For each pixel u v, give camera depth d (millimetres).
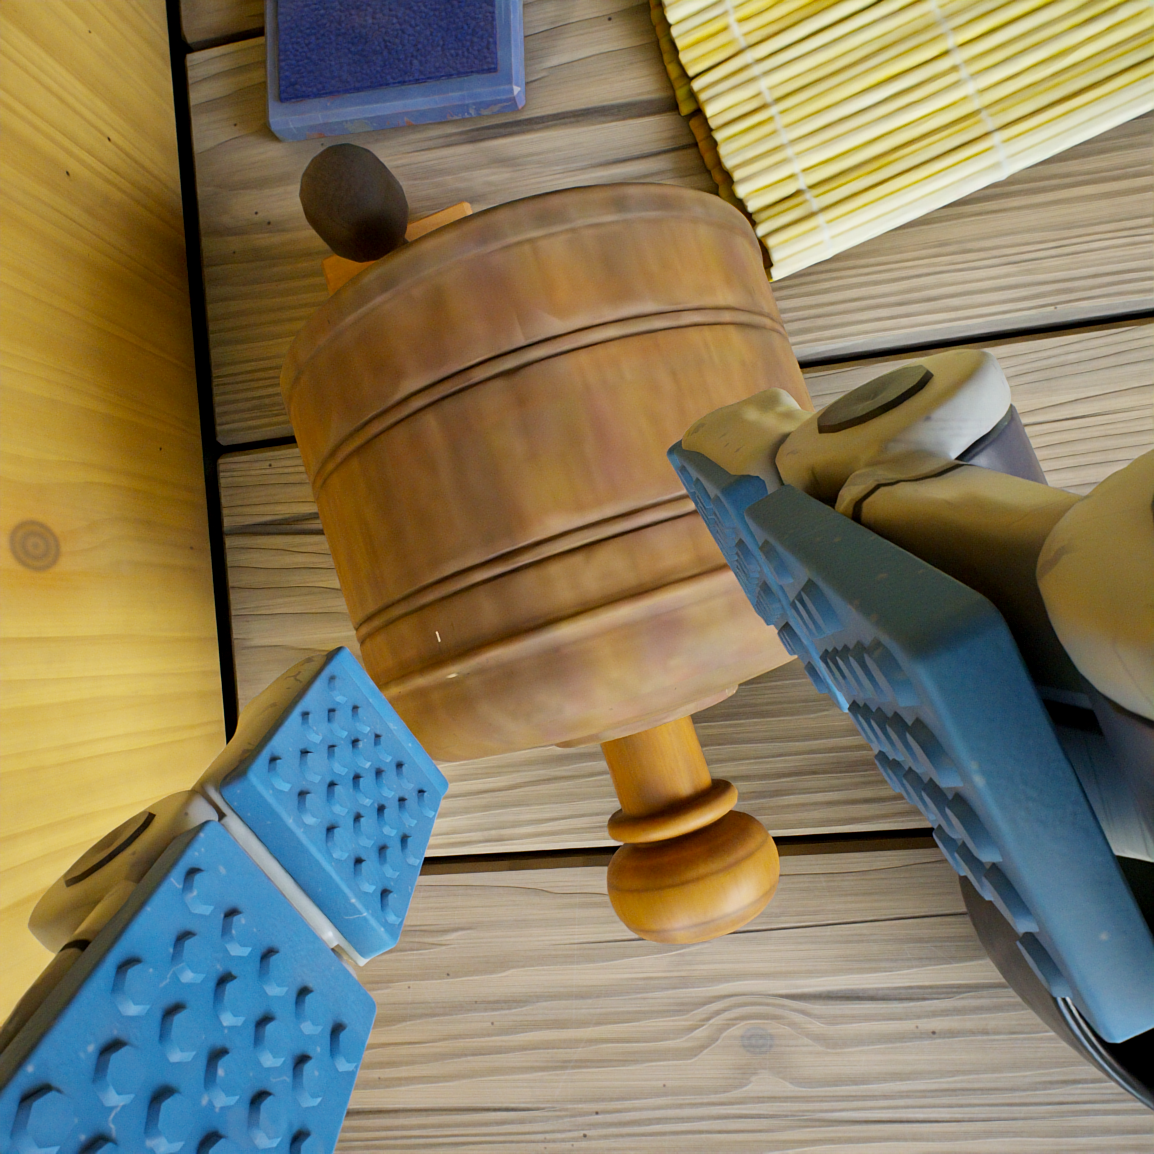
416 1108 248
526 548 129
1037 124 218
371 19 246
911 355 231
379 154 259
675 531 128
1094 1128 217
